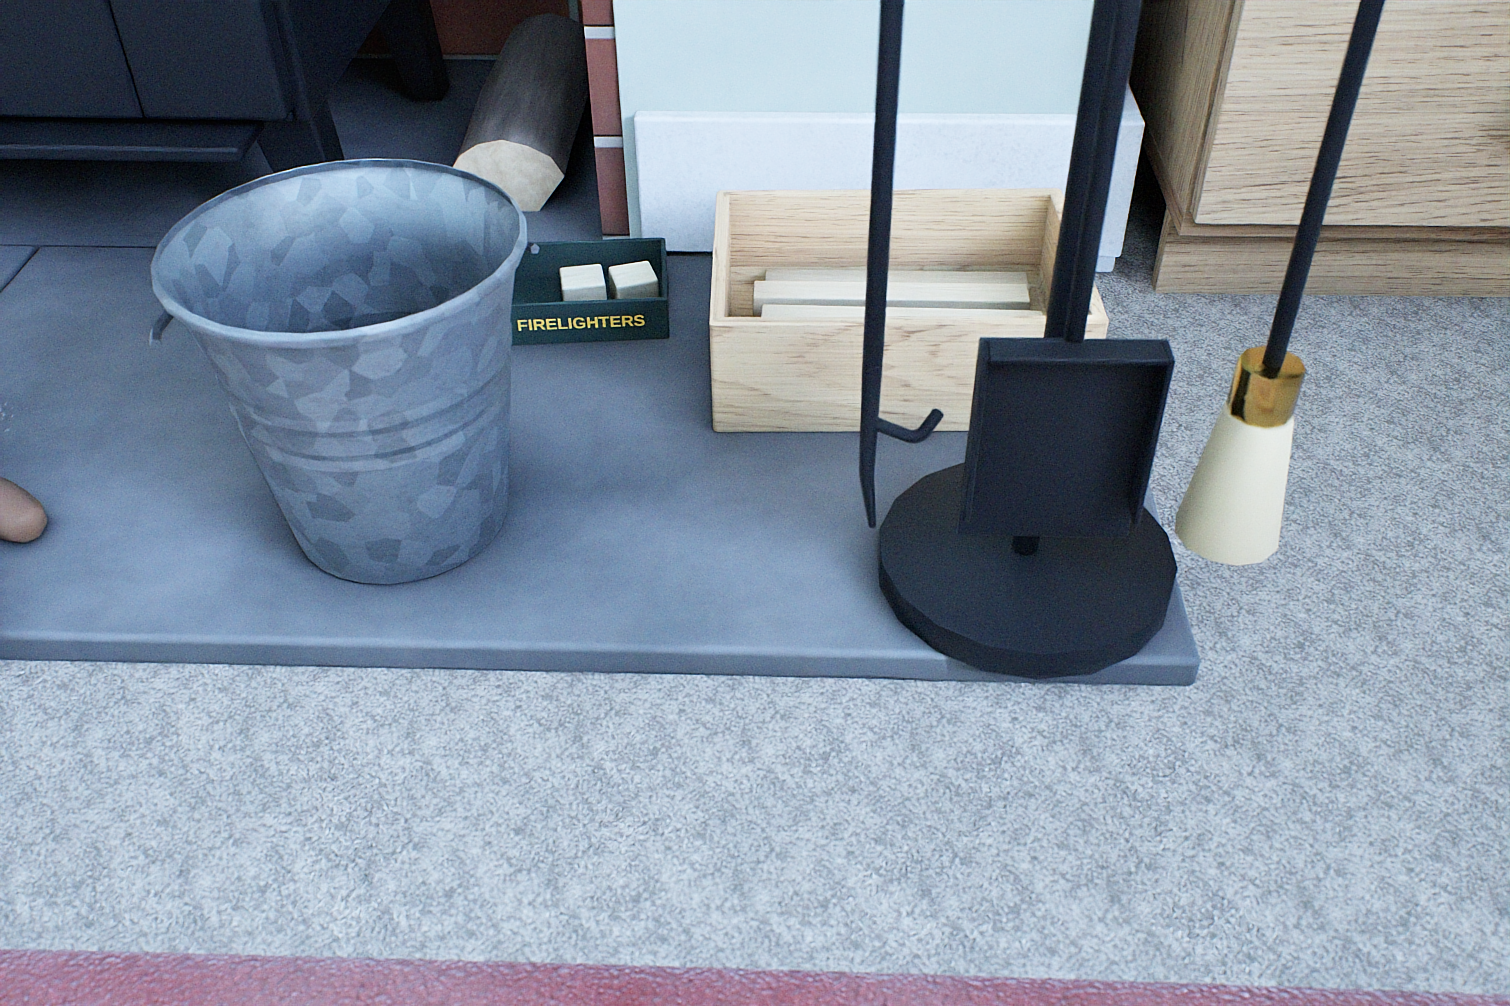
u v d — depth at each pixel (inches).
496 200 27.02
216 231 26.67
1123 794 24.78
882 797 24.77
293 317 28.54
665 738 25.86
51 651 27.24
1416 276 37.31
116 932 22.78
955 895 23.18
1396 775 25.08
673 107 36.17
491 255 27.53
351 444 25.01
